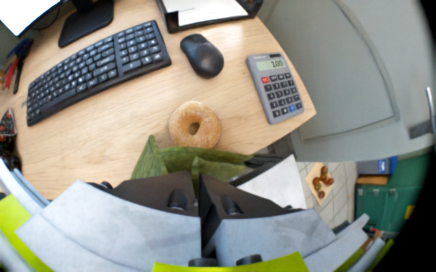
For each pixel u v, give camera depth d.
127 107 0.249
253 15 0.319
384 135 0.140
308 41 0.447
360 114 0.256
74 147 0.219
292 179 0.230
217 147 0.226
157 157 0.137
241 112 0.246
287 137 0.742
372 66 0.182
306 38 0.452
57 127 0.231
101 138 0.228
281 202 0.214
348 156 0.304
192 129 0.237
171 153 0.195
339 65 0.326
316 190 0.751
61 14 0.375
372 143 0.191
